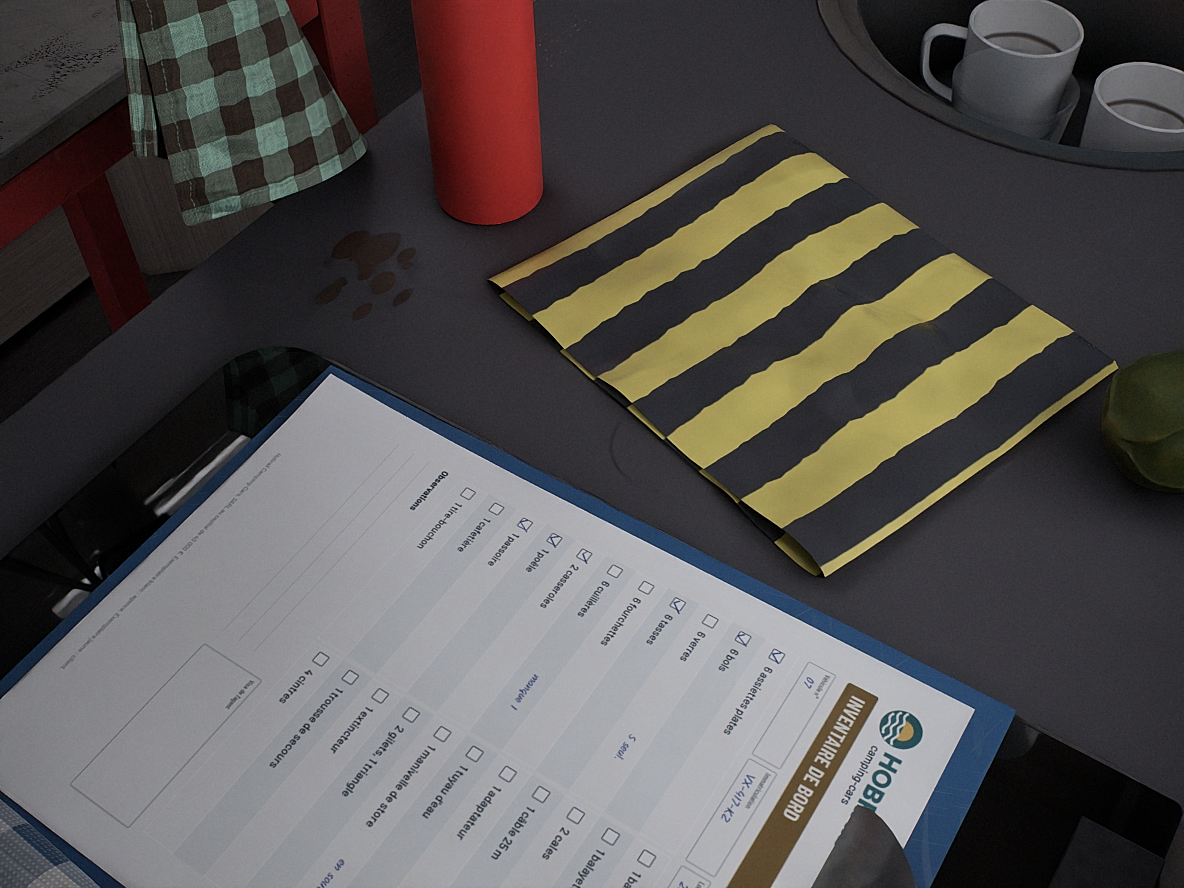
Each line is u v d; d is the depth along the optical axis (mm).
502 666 474
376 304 620
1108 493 538
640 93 728
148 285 1975
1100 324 603
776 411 565
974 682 482
